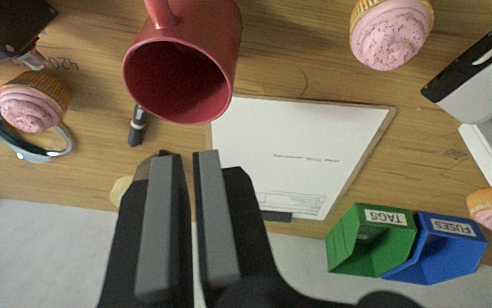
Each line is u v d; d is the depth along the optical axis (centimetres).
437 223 51.1
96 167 49.0
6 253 55.0
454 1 25.1
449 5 25.3
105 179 51.8
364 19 23.0
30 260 54.6
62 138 43.5
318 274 60.9
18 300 51.1
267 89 33.4
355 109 34.4
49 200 59.9
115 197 51.8
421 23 22.0
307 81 32.2
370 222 49.1
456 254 55.2
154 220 5.7
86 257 56.1
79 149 45.4
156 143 42.8
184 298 5.2
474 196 45.8
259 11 26.6
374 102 33.8
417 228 52.1
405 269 61.6
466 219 52.8
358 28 23.5
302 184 47.8
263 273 5.2
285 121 36.7
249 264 5.3
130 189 7.0
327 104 34.2
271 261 5.4
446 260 57.1
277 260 61.4
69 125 41.1
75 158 47.4
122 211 6.4
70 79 34.6
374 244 61.7
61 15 28.5
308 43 28.7
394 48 22.6
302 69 31.0
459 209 50.8
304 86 32.7
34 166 50.2
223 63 20.2
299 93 33.6
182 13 20.7
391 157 41.3
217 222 5.6
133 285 5.1
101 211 62.1
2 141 42.7
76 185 54.2
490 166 31.2
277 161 43.4
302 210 54.7
